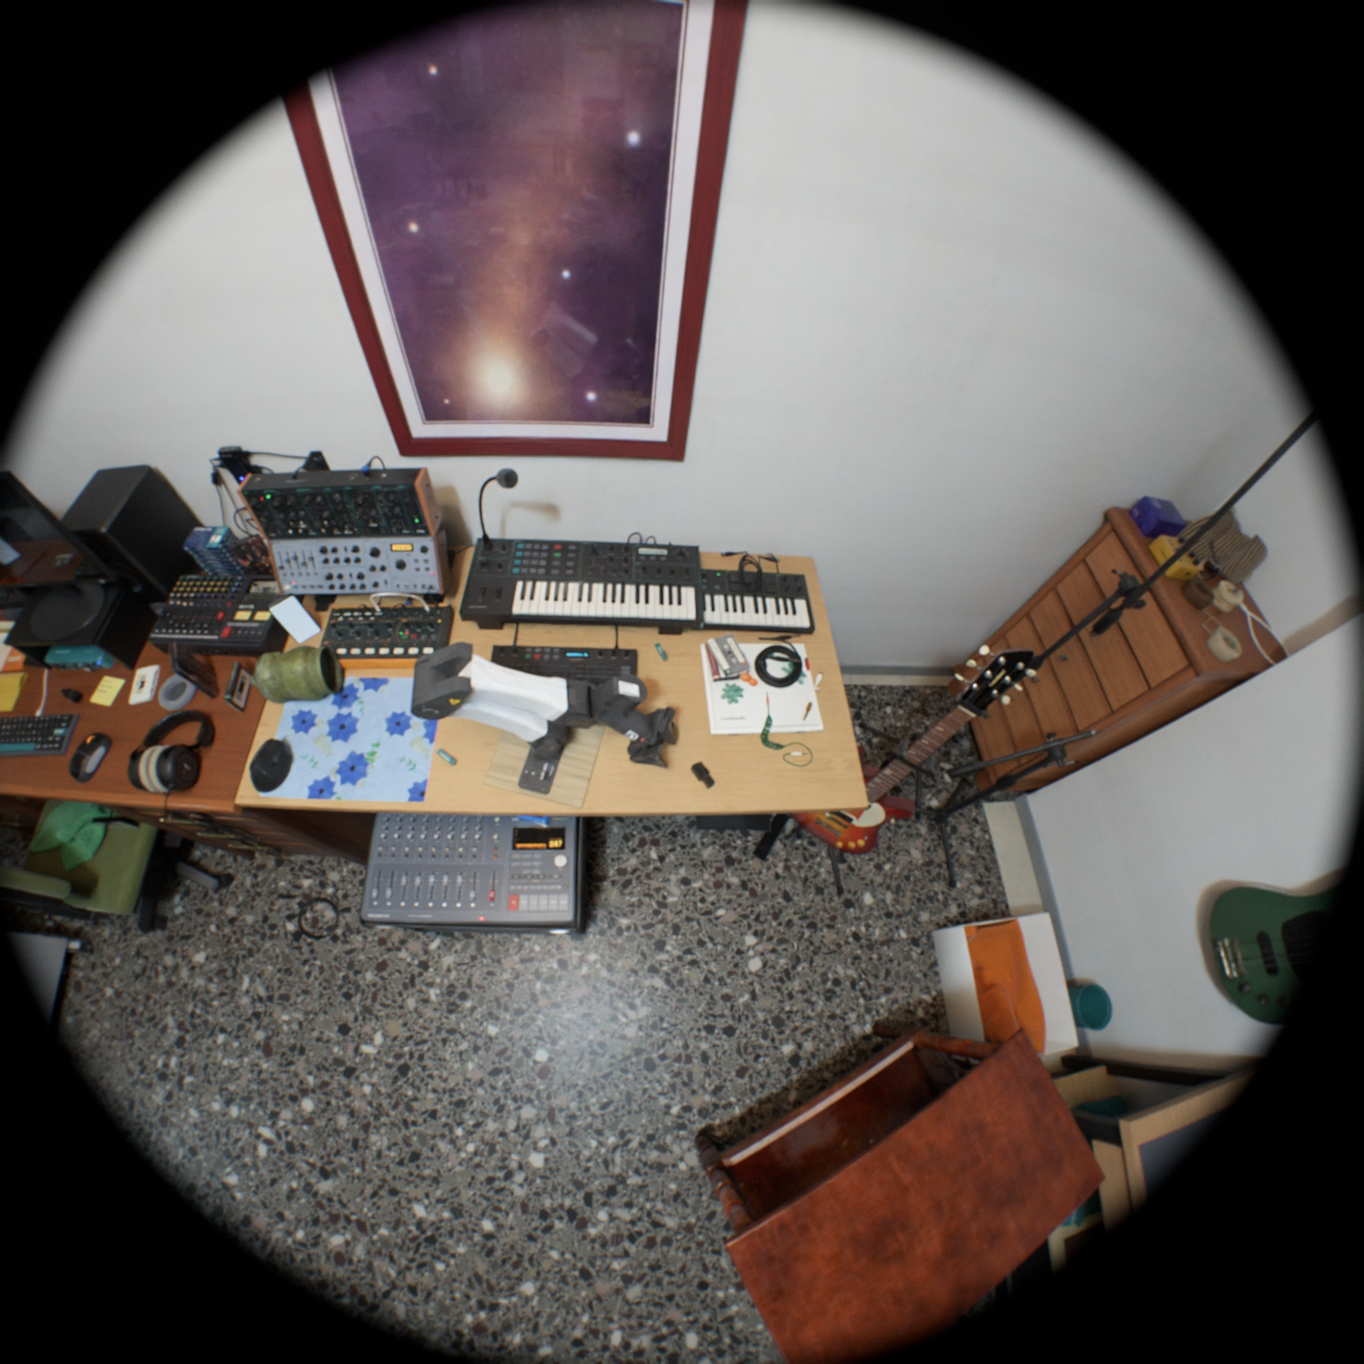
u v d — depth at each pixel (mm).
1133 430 1113
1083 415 1090
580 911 1220
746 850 1800
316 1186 1170
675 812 1088
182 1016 1333
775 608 1334
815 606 1395
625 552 1294
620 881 1712
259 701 1115
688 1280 1154
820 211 758
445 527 1391
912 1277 700
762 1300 679
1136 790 1417
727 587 1346
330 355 932
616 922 1646
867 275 852
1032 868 1838
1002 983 1565
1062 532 1454
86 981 1320
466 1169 1253
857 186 719
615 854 1755
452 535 1420
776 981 1594
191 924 1473
